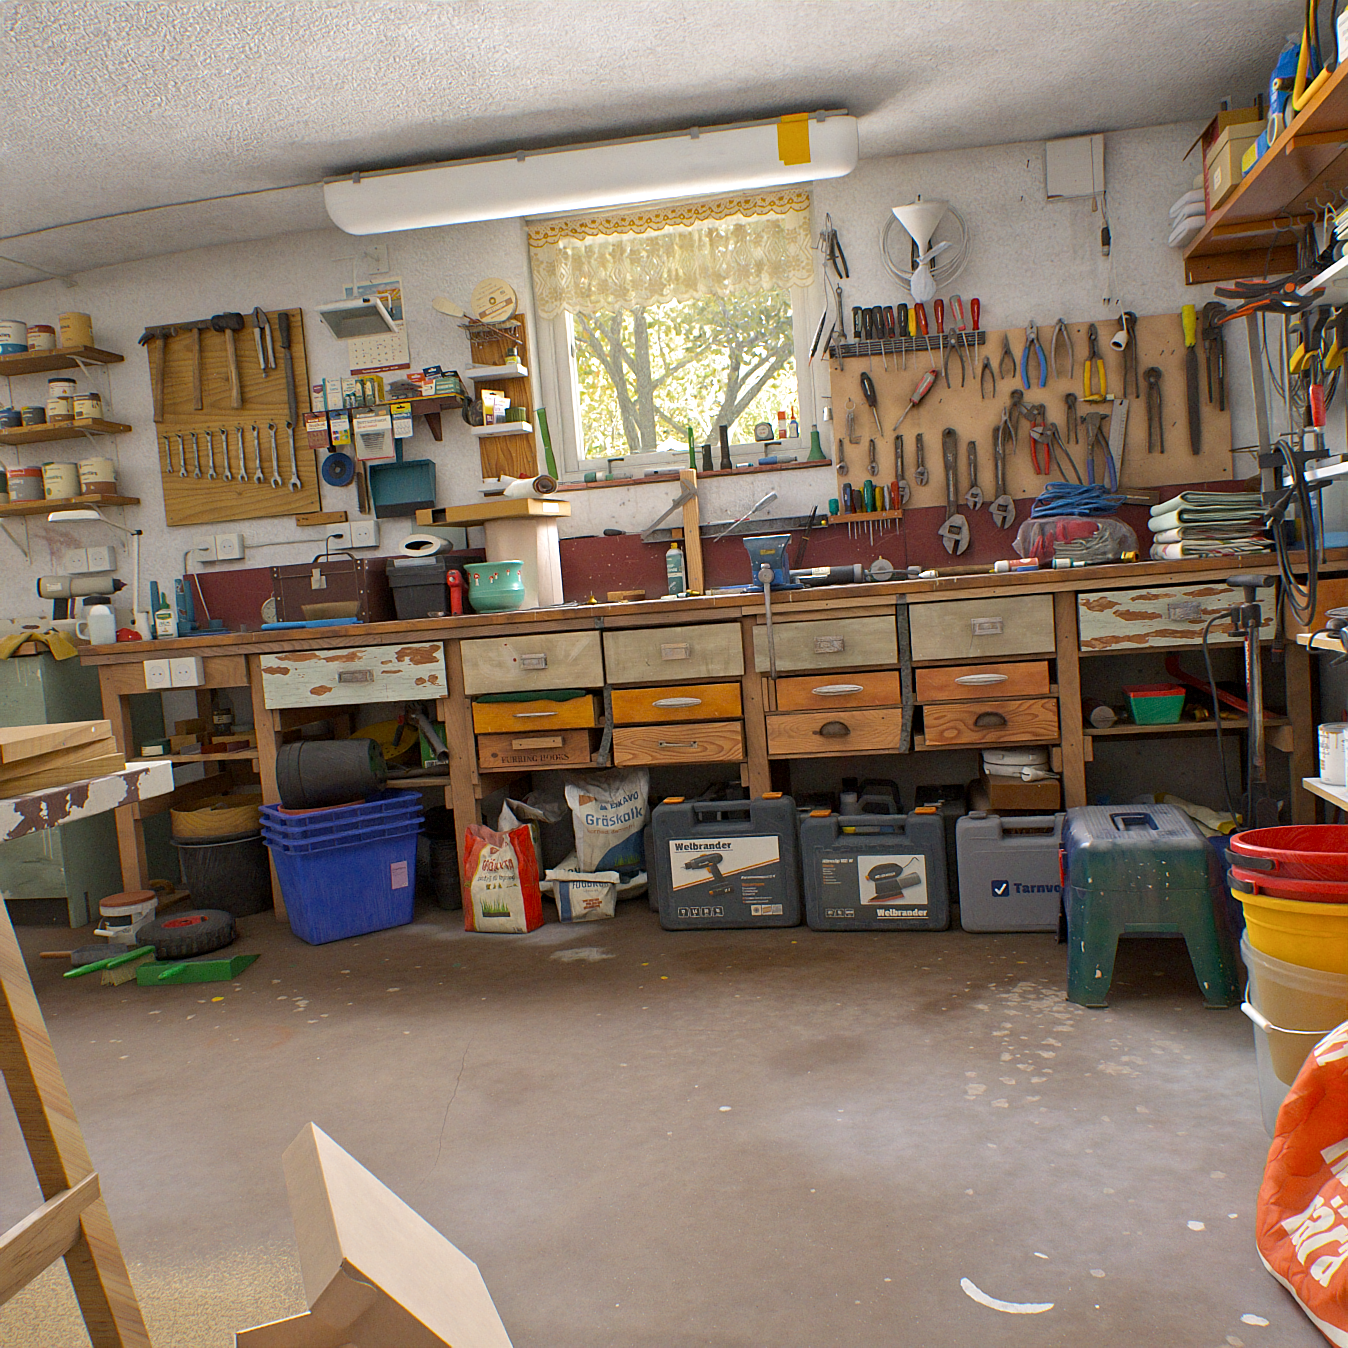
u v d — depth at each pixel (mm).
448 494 3989
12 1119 2290
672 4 2594
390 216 3460
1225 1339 1375
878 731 3217
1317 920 1693
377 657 3459
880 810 3614
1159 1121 1915
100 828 3900
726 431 3809
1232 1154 1792
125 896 3561
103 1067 2528
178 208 3685
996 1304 1474
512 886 3286
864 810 3620
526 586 3695
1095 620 3060
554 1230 1730
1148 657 3608
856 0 2620
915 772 3773
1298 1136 1514
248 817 3708
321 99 2984
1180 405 3509
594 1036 2481
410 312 3960
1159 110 3356
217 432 4105
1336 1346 1312
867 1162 1857
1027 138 3519
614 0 2559
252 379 4063
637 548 3859
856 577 3536
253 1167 2007
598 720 3371
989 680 3125
